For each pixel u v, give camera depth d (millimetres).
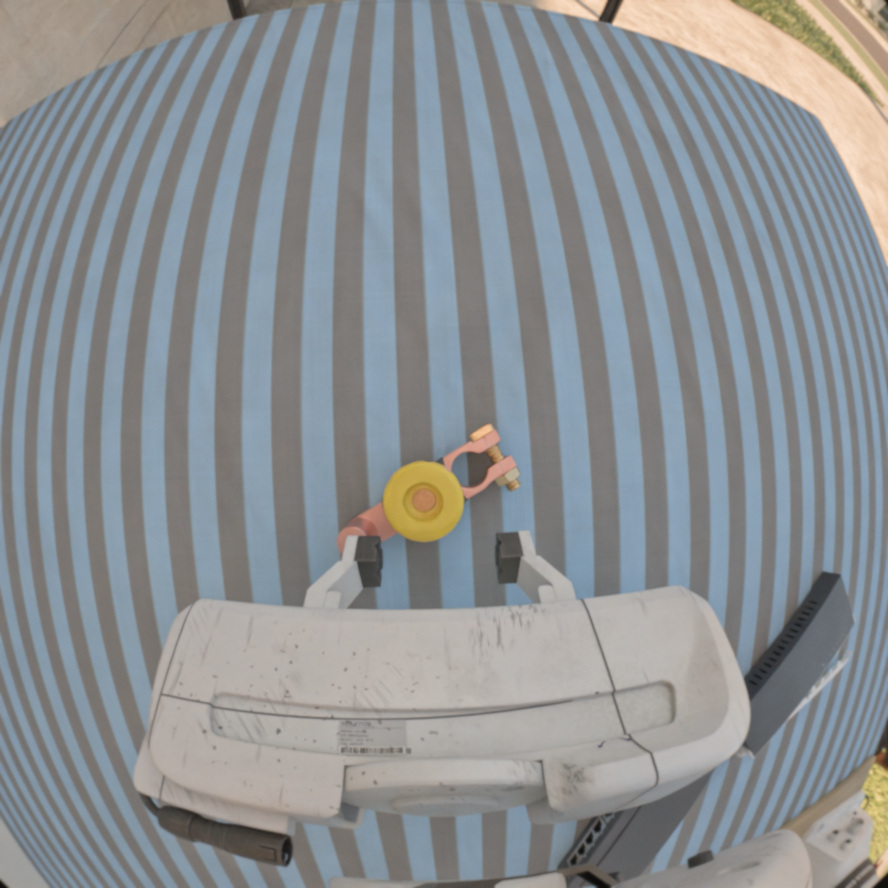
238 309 233
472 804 84
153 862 181
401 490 198
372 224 244
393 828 209
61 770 184
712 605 239
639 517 240
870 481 263
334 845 203
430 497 207
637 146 268
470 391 239
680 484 244
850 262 286
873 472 264
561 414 242
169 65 248
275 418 229
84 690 199
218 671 111
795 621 235
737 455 250
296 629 128
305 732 99
